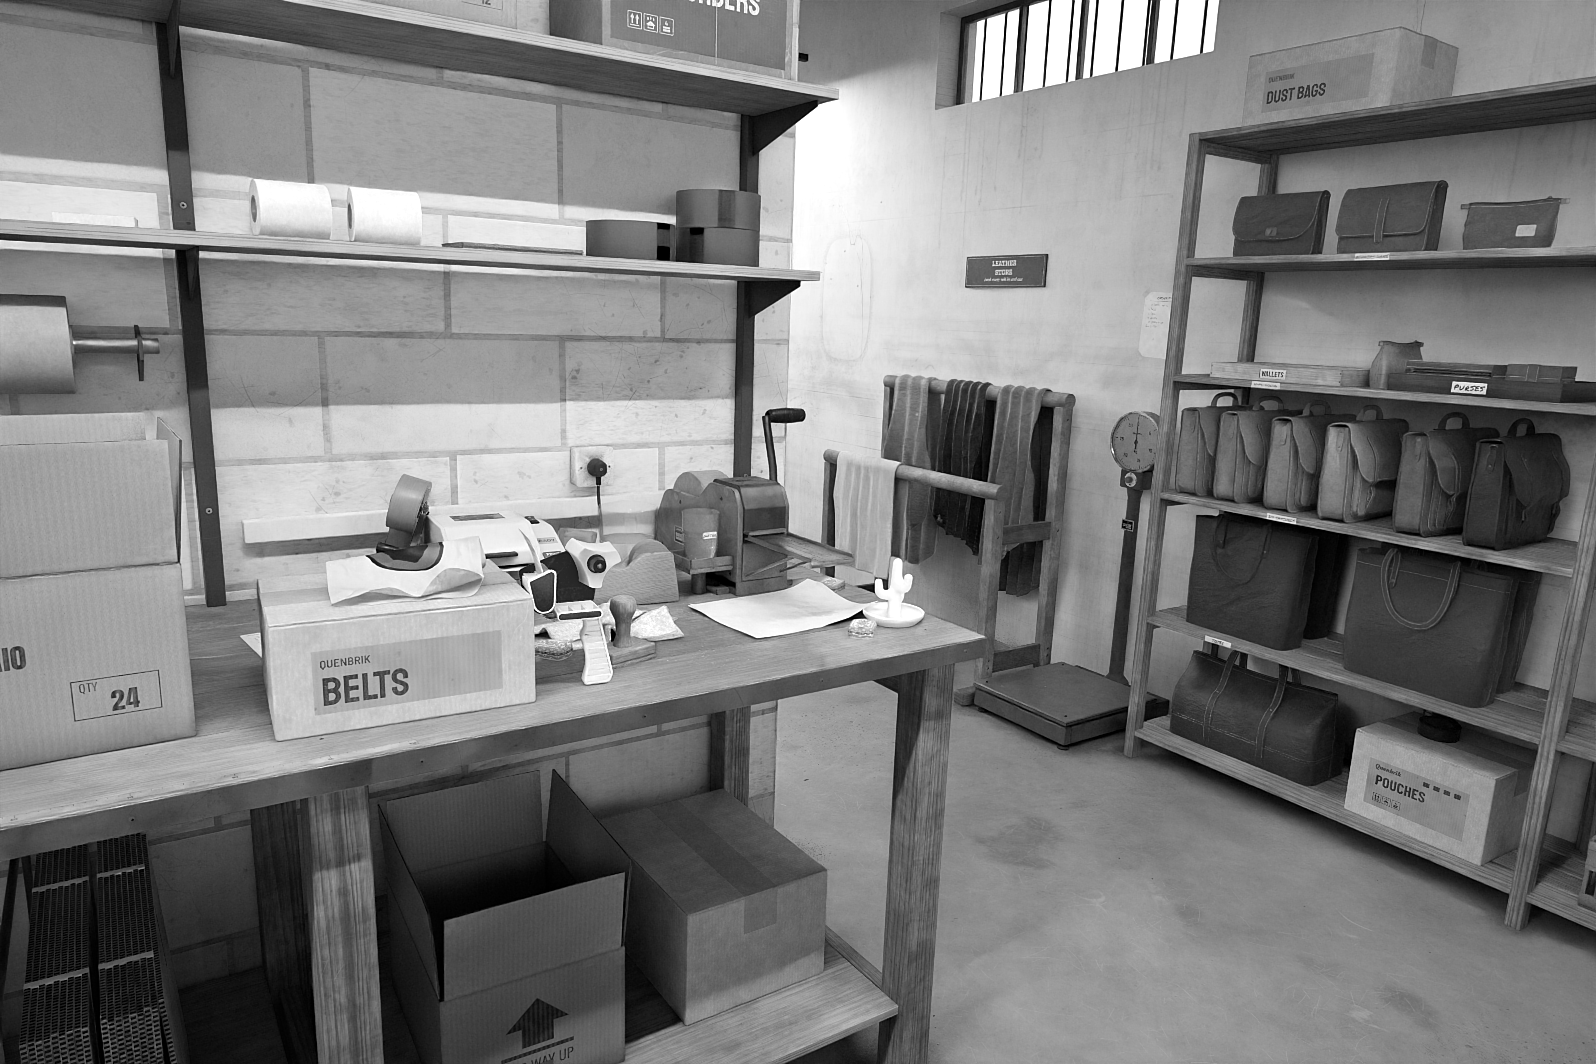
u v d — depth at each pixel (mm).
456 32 1601
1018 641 4442
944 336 4660
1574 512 2715
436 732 1308
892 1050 1947
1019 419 4054
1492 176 2804
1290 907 2600
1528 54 2711
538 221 2023
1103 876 2716
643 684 1501
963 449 4286
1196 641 3706
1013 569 4286
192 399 1724
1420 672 2724
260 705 1375
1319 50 2794
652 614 1722
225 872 1930
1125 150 3774
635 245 1899
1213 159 3486
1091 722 3552
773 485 2001
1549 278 2716
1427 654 2700
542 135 1995
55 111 1583
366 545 1959
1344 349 3177
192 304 1699
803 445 5674
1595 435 2662
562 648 1590
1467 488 2680
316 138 1784
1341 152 3132
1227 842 2919
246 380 1795
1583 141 2629
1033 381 4242
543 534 1933
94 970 1467
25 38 1548
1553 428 2738
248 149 1732
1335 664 2947
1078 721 3503
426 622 1322
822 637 1750
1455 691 2658
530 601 1385
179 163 1652
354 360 1885
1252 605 3107
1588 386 2452
